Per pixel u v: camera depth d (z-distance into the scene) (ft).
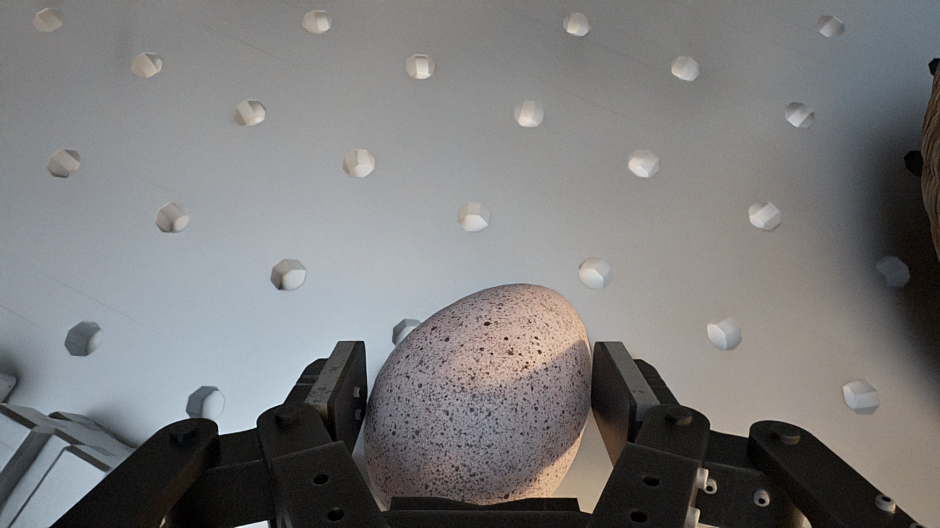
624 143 0.762
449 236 0.710
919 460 0.637
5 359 0.645
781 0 0.851
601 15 0.832
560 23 0.825
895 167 0.761
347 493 0.286
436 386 0.462
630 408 0.409
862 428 0.646
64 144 0.738
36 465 0.508
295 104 0.767
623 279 0.698
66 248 0.691
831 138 0.774
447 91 0.781
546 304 0.532
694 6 0.843
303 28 0.810
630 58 0.808
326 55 0.795
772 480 0.343
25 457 0.498
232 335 0.661
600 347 0.501
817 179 0.752
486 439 0.446
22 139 0.738
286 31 0.807
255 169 0.733
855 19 0.843
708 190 0.742
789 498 0.328
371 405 0.504
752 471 0.356
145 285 0.678
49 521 0.473
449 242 0.707
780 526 0.359
